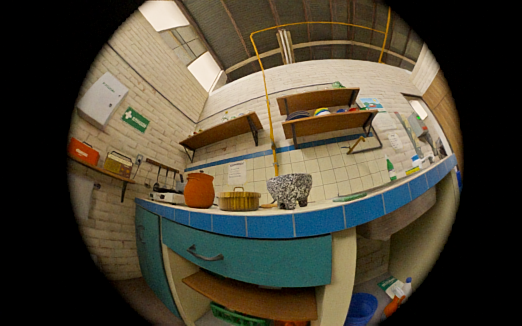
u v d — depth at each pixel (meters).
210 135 1.103
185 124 1.381
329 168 0.754
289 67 1.469
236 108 1.385
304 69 1.354
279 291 0.274
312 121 0.732
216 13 1.025
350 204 0.175
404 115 0.595
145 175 0.730
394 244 0.302
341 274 0.133
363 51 2.017
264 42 2.209
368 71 0.983
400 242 0.253
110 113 0.278
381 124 0.697
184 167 1.302
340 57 2.710
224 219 0.246
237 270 0.189
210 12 0.939
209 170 1.107
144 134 0.745
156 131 0.902
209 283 0.296
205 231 0.256
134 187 0.581
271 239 0.207
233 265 0.197
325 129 0.820
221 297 0.216
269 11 1.256
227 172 1.021
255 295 0.253
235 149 1.115
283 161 0.891
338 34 1.786
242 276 0.179
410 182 0.121
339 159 0.750
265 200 0.819
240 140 1.132
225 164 1.064
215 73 2.333
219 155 1.159
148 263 0.264
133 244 0.364
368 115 0.611
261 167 0.932
